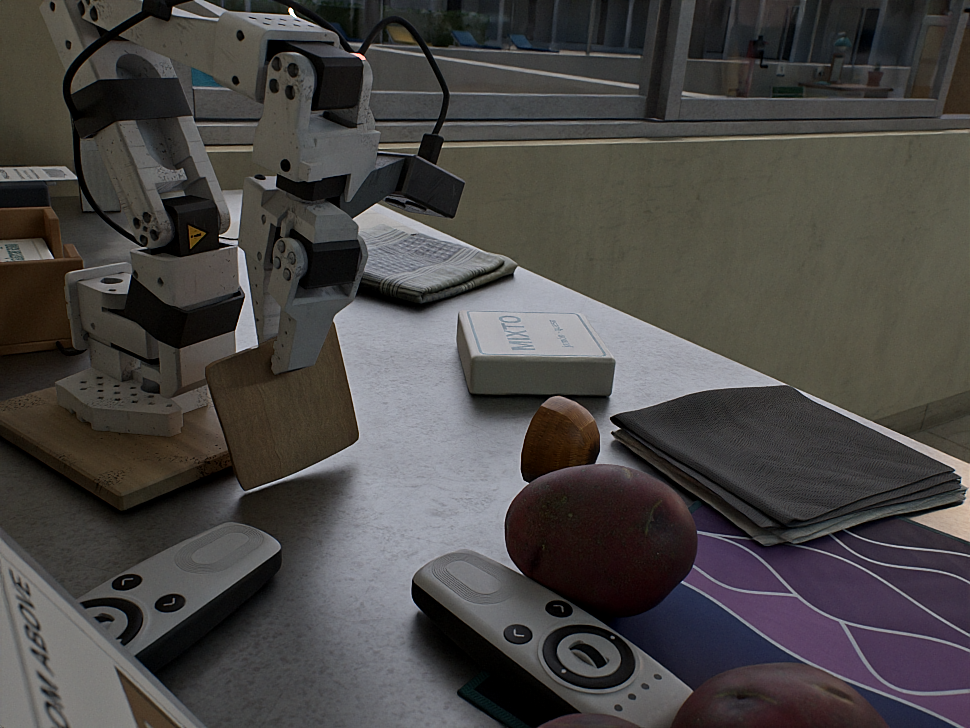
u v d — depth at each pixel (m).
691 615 0.417
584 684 0.338
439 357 0.712
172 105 0.495
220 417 0.470
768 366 2.254
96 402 0.526
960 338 2.782
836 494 0.521
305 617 0.399
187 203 0.488
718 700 0.279
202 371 0.519
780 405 0.642
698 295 2.001
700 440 0.580
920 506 0.531
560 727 0.264
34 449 0.508
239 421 0.479
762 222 2.039
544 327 0.701
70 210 1.090
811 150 2.047
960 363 2.841
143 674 0.274
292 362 0.468
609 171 1.720
